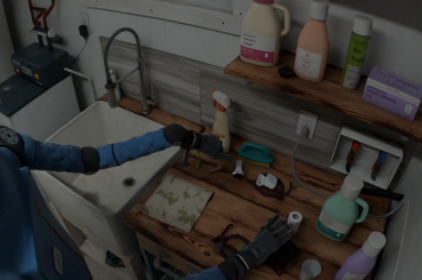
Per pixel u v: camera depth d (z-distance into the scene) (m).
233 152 1.389
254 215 1.143
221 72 1.309
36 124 1.625
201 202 1.174
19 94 1.561
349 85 0.917
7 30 1.790
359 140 1.061
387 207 1.145
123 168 1.789
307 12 0.986
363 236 1.054
